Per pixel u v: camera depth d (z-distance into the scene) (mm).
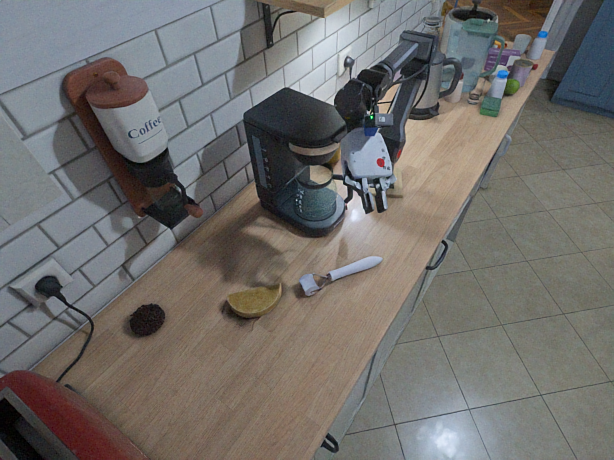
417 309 1891
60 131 664
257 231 1078
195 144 943
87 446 563
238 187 1172
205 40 835
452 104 1502
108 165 758
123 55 699
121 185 797
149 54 740
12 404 604
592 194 2408
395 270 980
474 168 1242
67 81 626
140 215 872
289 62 1120
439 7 1865
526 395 1615
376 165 765
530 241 2166
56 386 655
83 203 759
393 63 830
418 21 1813
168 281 970
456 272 2035
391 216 1107
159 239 982
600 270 2027
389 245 1035
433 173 1230
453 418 1559
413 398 1613
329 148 852
